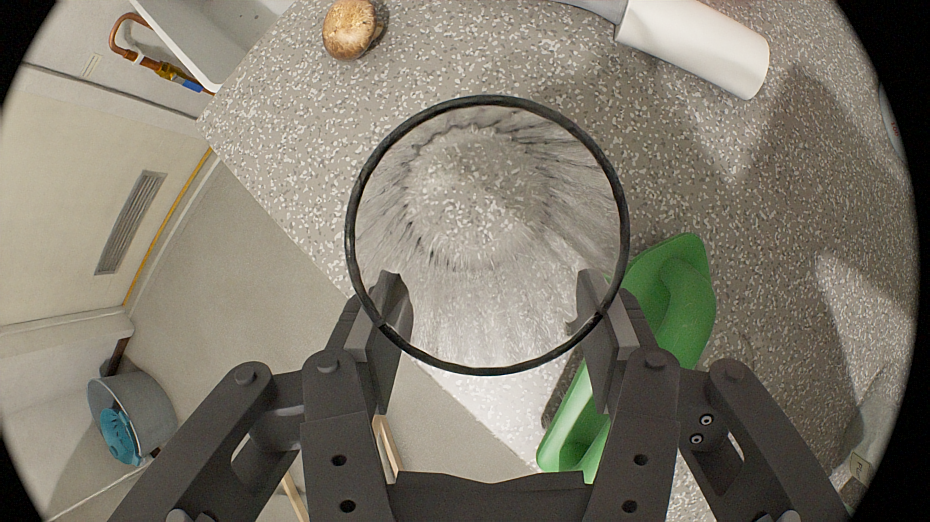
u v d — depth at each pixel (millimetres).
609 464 58
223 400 80
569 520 56
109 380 1179
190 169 1272
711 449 79
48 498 751
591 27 250
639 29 209
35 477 755
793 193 232
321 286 1245
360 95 277
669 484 52
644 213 253
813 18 210
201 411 77
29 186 651
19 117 502
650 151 250
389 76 273
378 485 58
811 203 229
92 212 955
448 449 1215
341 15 240
